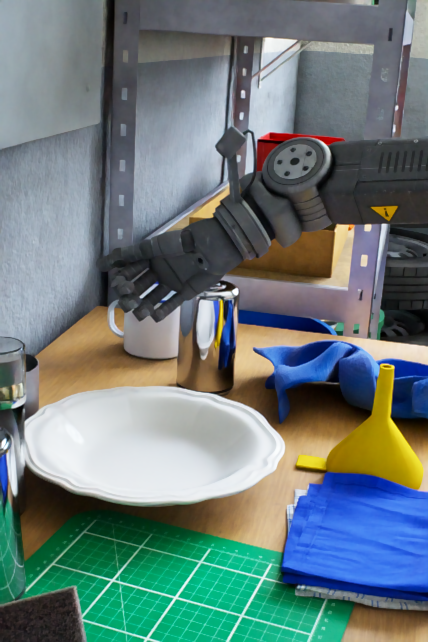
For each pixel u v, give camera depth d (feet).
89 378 3.415
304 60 10.582
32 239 3.578
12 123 3.089
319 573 2.173
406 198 2.611
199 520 2.484
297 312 4.276
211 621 2.050
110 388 3.335
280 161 2.754
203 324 3.211
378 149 2.687
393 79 3.876
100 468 2.669
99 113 3.925
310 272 4.403
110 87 4.251
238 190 2.727
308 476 2.769
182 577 2.206
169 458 2.757
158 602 2.105
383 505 2.565
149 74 4.833
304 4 3.869
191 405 2.963
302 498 2.590
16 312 3.509
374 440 2.702
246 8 3.925
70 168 3.884
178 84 5.435
